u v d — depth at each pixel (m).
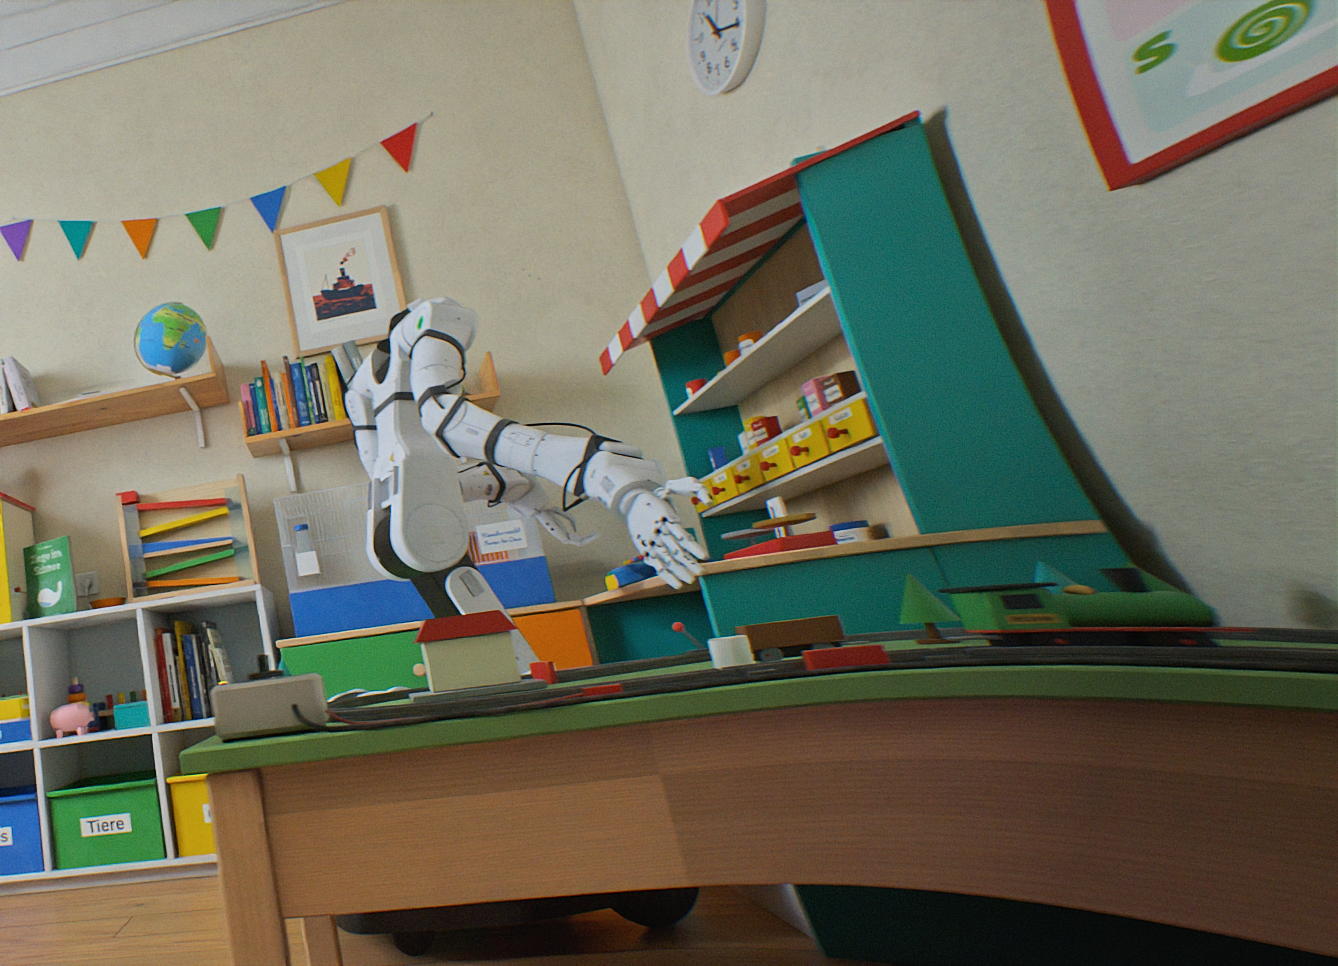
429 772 0.923
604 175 3.056
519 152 3.138
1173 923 0.803
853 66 1.832
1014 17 1.547
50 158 3.557
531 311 3.022
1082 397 1.507
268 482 3.108
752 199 1.725
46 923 2.248
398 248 3.168
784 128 2.057
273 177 3.327
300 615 2.570
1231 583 1.430
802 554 1.544
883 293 1.607
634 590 1.947
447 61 3.263
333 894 0.921
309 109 3.348
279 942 0.910
